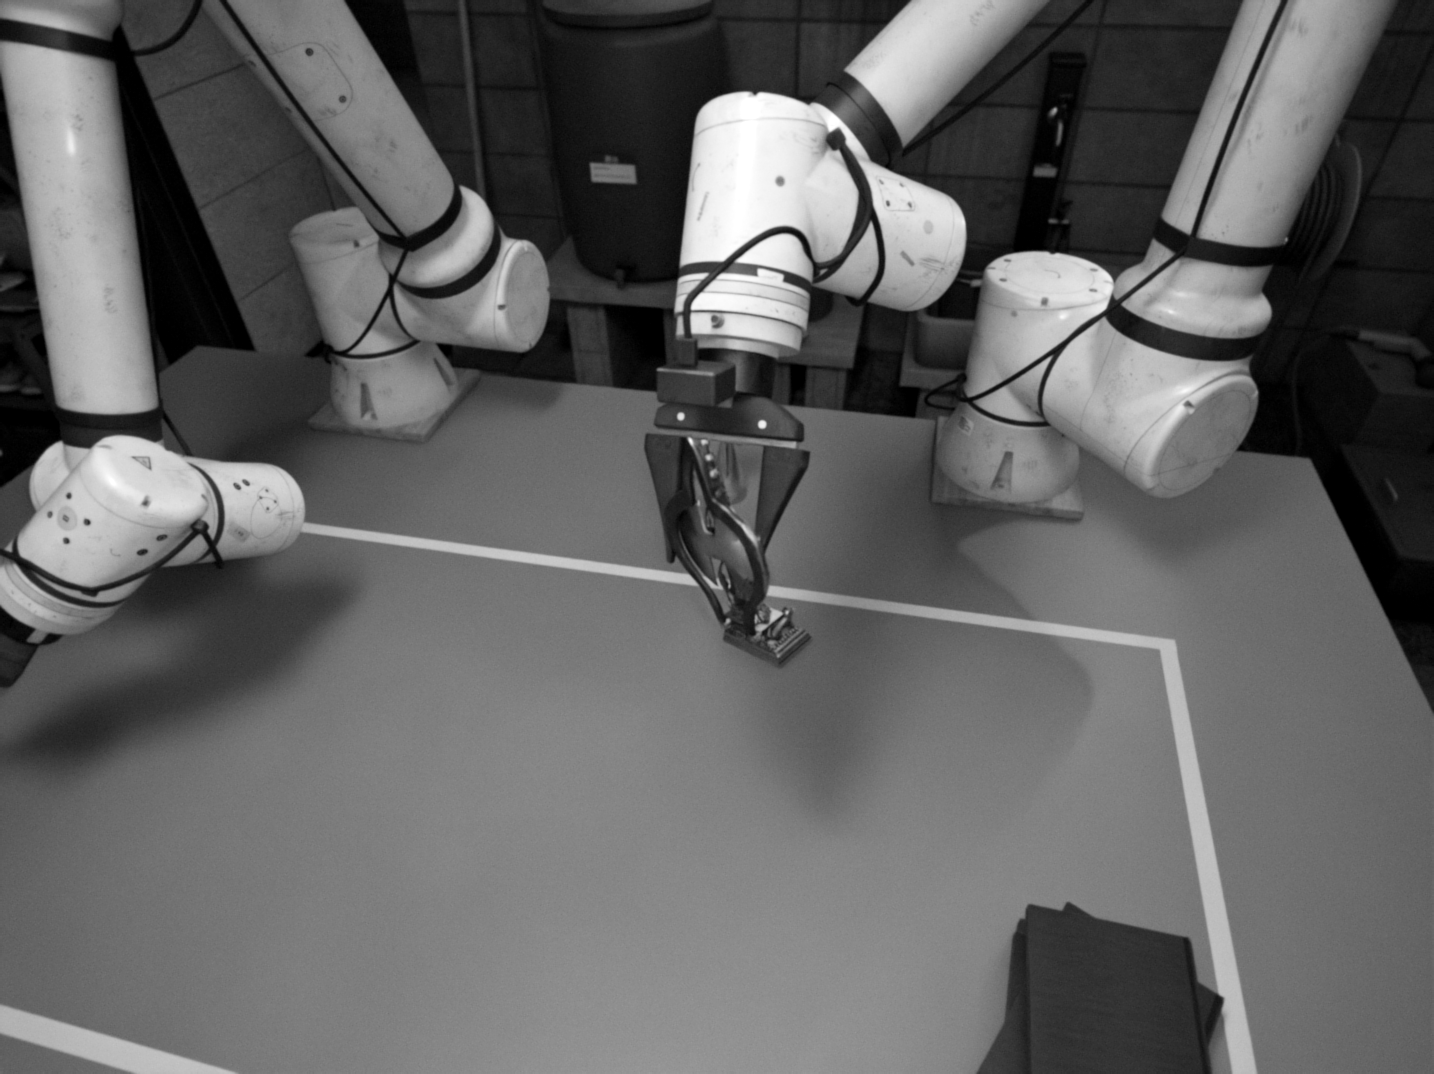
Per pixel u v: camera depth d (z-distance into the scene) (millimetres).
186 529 774
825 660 1011
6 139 2499
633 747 925
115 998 741
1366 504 2078
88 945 776
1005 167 2558
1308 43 736
